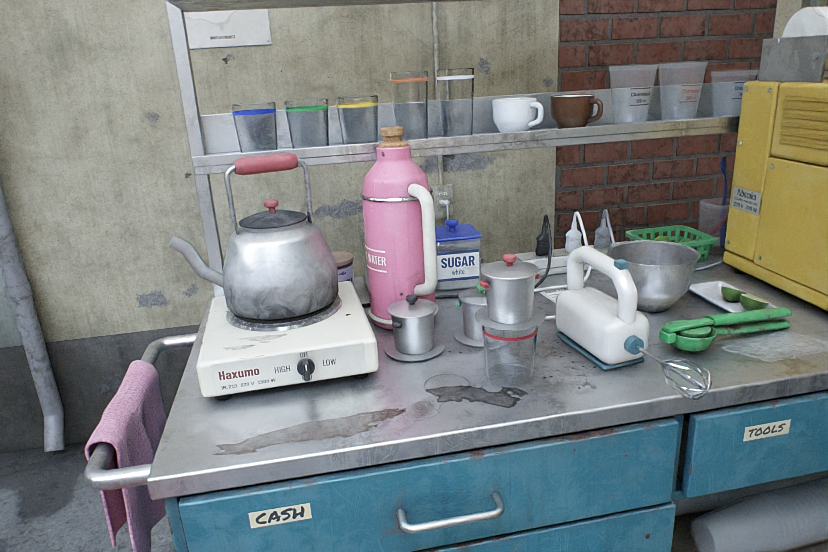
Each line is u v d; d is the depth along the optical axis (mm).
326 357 818
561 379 825
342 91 2063
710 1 2203
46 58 1863
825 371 807
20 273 1972
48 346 2142
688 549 1047
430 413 762
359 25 2007
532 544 789
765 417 798
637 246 1085
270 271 848
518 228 2346
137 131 1979
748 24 2260
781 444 820
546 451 746
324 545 726
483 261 2361
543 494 766
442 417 752
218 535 694
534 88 2186
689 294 1089
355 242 2239
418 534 748
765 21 2269
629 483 788
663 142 2345
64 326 2131
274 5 1031
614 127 1087
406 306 909
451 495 739
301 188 2139
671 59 2246
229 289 874
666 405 769
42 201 1989
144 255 2107
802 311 993
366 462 710
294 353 806
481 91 2153
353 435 725
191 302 2191
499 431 732
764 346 883
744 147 1102
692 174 2411
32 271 2052
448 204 2160
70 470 2114
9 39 1828
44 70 1872
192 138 1096
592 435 756
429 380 842
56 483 2048
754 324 910
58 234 2031
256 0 948
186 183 2059
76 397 2220
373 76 2067
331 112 1153
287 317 868
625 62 2215
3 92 1869
